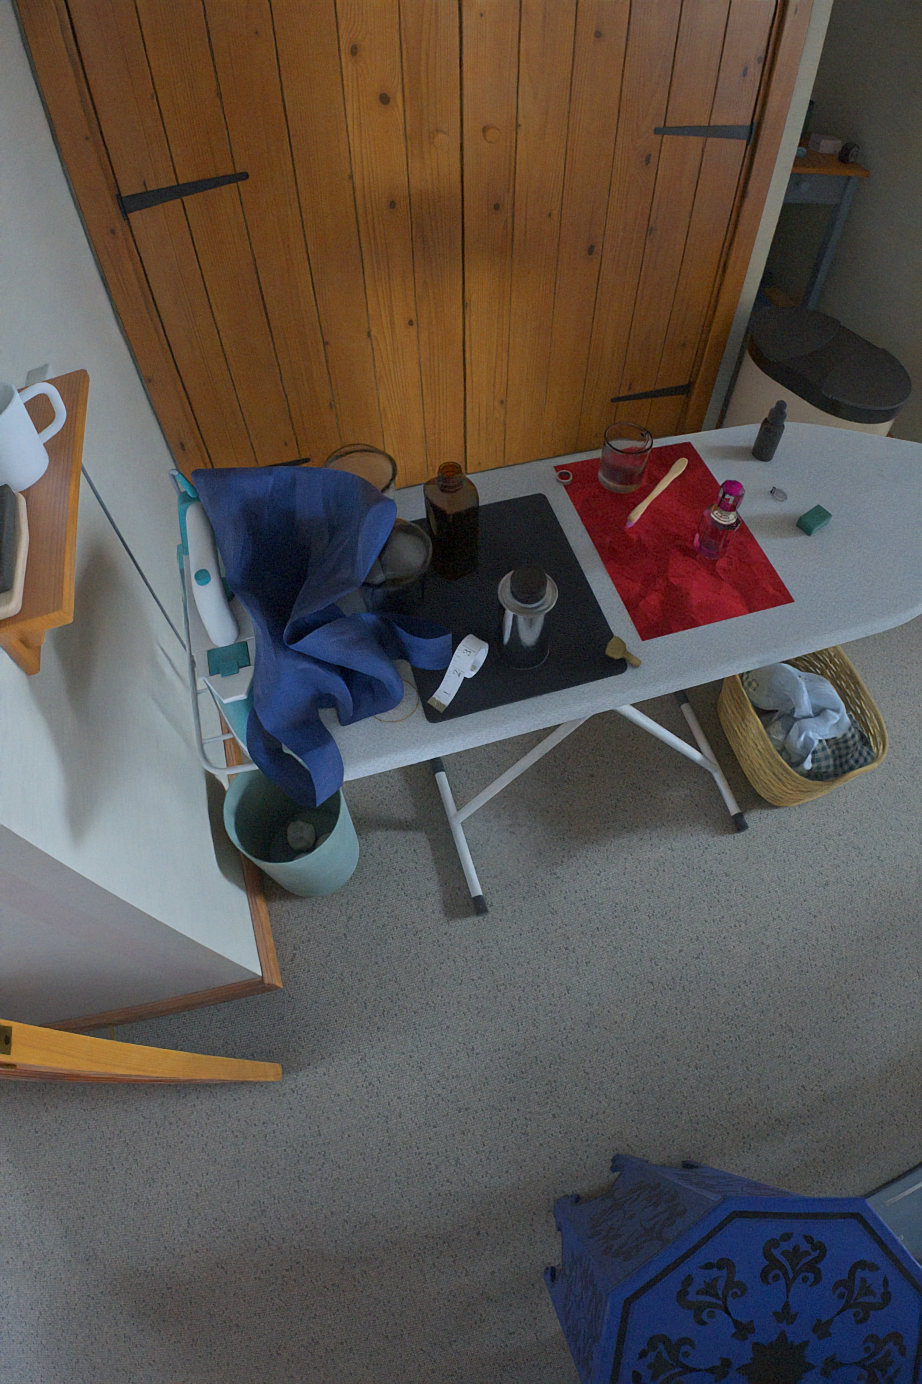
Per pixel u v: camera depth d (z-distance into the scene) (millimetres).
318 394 1760
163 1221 1189
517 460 2170
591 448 2212
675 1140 1286
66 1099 1300
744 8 1126
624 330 1849
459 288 1614
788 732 1544
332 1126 1303
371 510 691
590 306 1755
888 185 1788
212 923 1151
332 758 727
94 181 1122
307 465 1947
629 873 1567
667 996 1432
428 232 1466
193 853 1161
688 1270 628
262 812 1510
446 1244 1191
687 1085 1340
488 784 1674
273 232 1362
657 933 1499
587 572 866
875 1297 593
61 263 1045
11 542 561
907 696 1787
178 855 1078
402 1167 1266
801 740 1512
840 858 1573
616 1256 750
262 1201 1223
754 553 883
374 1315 1116
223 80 1057
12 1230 1145
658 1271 629
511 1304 1130
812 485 948
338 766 732
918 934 1476
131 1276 1125
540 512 909
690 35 1173
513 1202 1232
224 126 1136
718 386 2116
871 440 1003
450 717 764
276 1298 1125
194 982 1274
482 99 1229
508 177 1397
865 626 832
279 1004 1424
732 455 975
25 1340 1022
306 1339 1085
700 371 2025
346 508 782
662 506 921
